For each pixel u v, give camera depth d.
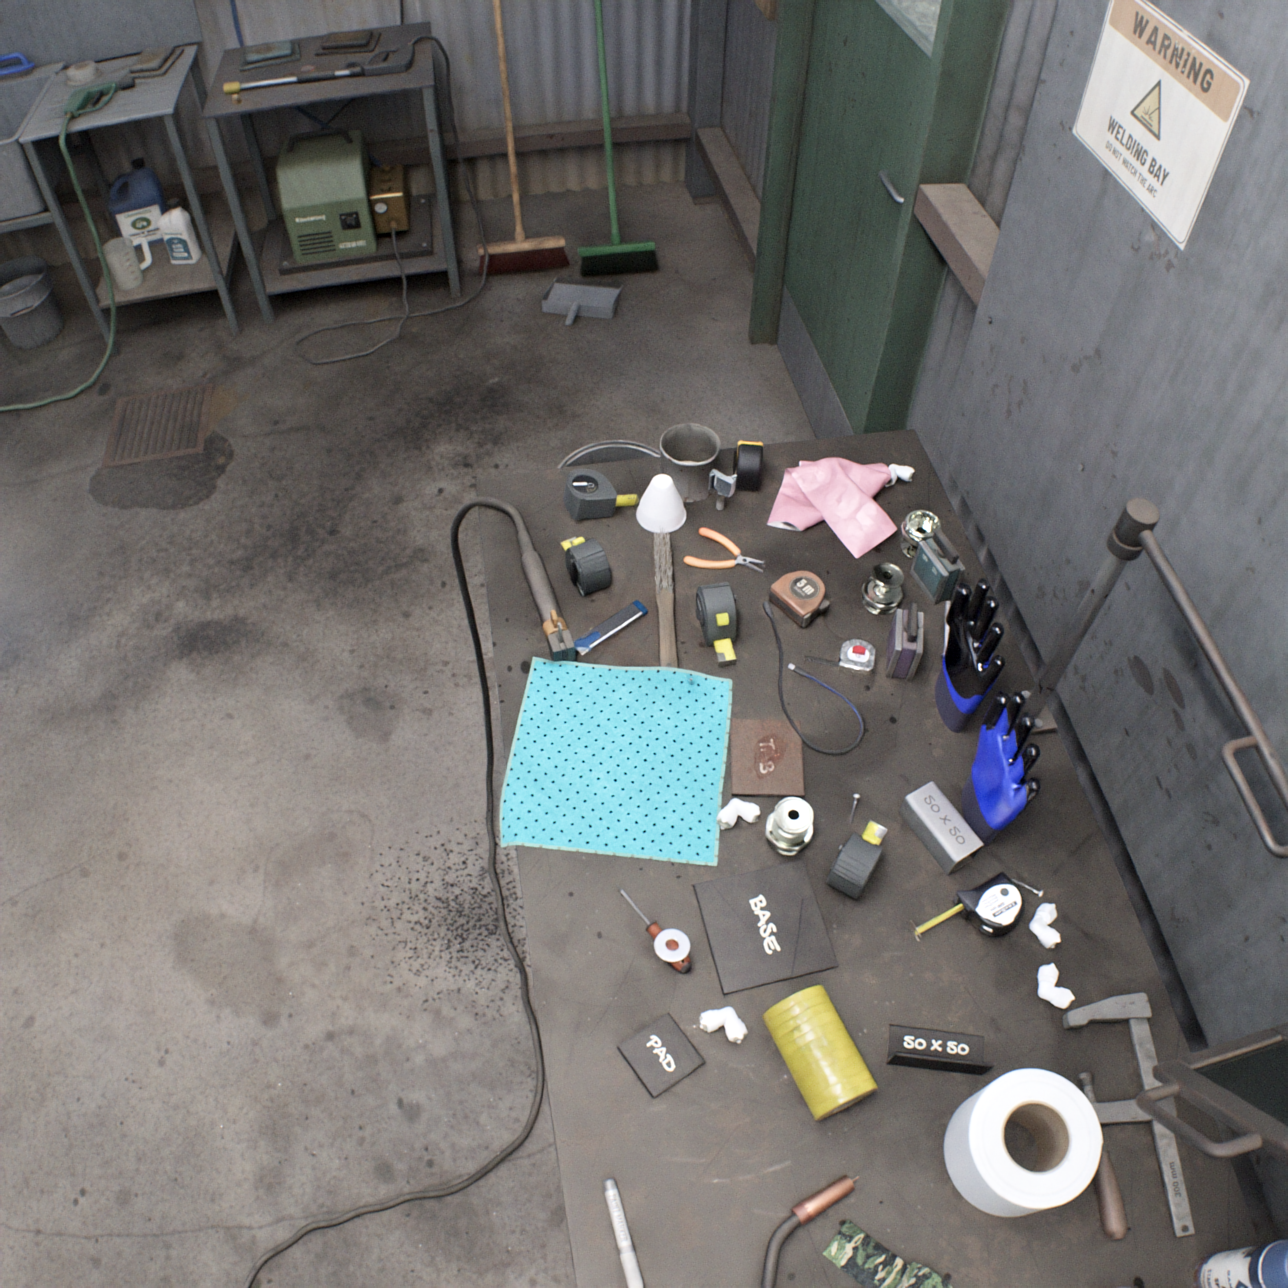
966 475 1.840
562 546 1.645
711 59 3.402
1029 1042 1.181
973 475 1.811
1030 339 1.525
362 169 3.175
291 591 2.695
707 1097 1.150
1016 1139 1.111
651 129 3.646
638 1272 1.020
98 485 2.943
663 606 1.557
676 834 1.352
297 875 2.213
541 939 1.266
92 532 2.828
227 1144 1.858
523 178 3.833
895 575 1.540
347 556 2.768
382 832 2.280
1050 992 1.199
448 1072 1.963
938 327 2.117
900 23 1.960
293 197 3.168
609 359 3.269
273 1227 1.767
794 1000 1.141
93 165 3.188
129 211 3.229
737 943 1.256
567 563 1.606
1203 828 1.245
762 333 3.287
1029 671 1.512
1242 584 1.115
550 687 1.491
